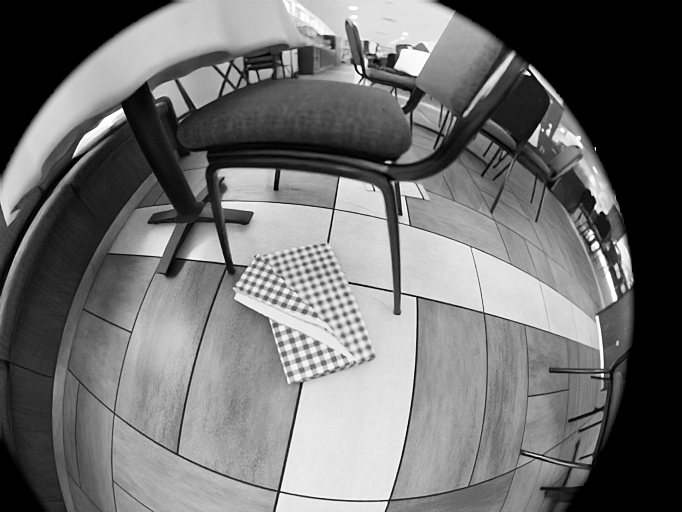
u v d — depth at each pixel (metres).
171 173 0.478
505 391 0.458
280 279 0.572
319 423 0.473
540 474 0.250
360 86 0.260
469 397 0.469
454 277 0.622
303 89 0.218
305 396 0.499
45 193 0.325
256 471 0.422
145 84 0.187
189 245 0.685
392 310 0.580
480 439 0.412
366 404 0.487
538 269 0.655
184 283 0.625
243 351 0.543
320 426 0.470
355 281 0.615
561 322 0.529
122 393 0.481
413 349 0.536
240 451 0.442
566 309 0.556
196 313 0.585
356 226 0.698
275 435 0.461
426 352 0.531
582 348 0.440
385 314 0.576
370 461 0.427
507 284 0.614
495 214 0.787
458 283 0.613
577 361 0.422
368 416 0.475
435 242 0.678
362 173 0.229
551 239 0.787
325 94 0.202
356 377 0.514
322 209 0.731
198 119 0.208
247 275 0.584
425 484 0.381
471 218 0.750
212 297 0.604
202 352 0.541
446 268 0.635
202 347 0.547
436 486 0.372
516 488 0.275
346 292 0.568
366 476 0.411
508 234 0.733
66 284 0.467
